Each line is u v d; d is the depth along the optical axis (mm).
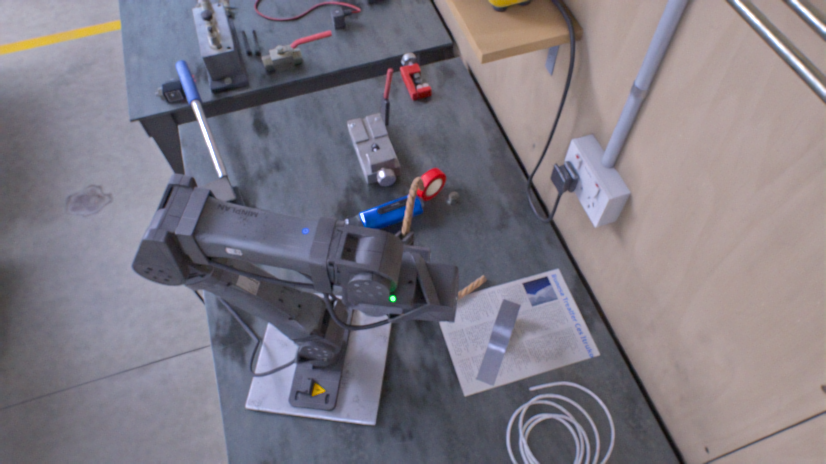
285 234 622
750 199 597
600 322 988
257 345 946
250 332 973
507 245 1071
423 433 897
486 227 1093
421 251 775
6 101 2531
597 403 916
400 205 1068
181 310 1992
